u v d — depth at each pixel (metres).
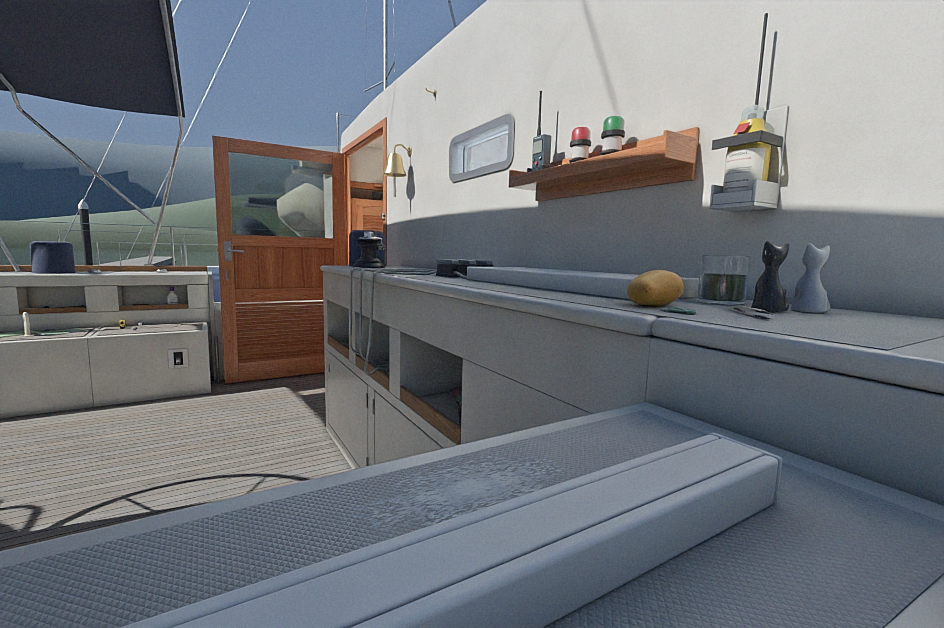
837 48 0.799
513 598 0.224
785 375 0.488
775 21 0.882
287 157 3.309
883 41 0.745
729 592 0.270
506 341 0.944
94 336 2.756
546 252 1.507
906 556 0.307
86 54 2.438
